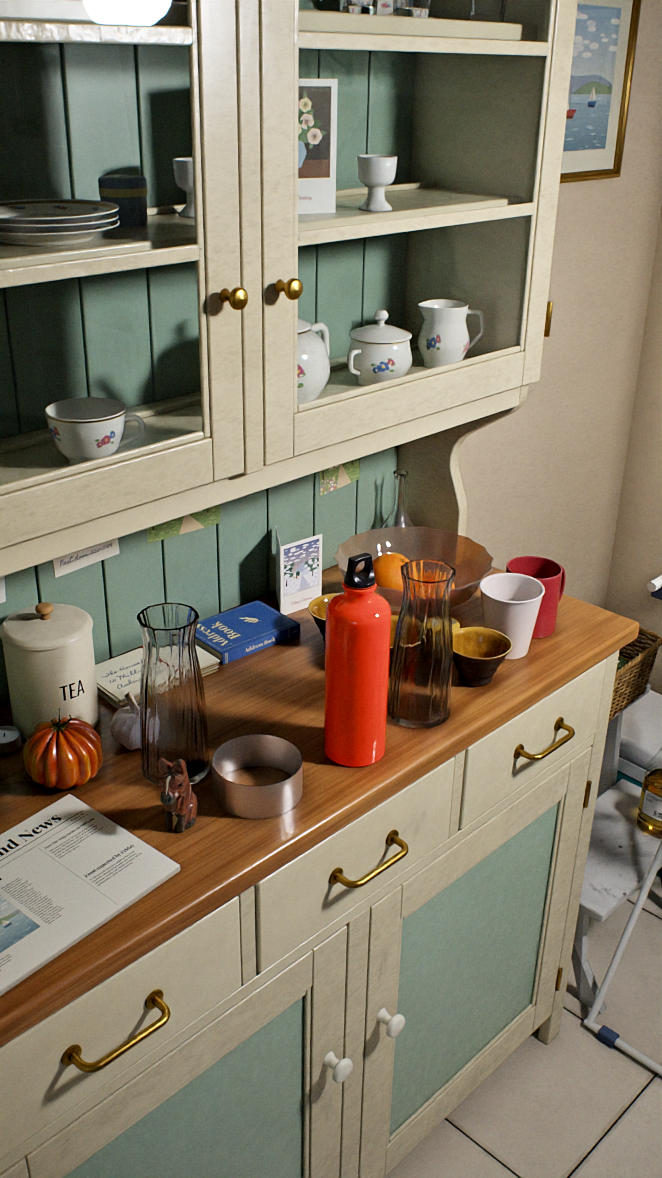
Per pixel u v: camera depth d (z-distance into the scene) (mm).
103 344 1328
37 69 1154
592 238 2087
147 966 1082
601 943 2239
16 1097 1005
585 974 2066
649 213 2208
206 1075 1240
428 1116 1715
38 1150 1058
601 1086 1923
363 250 1605
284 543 1684
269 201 1119
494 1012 1789
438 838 1431
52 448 1238
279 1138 1409
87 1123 1099
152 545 1490
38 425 1299
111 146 1247
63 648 1265
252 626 1559
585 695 1616
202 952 1140
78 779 1225
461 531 1781
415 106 1578
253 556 1643
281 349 1199
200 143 1039
